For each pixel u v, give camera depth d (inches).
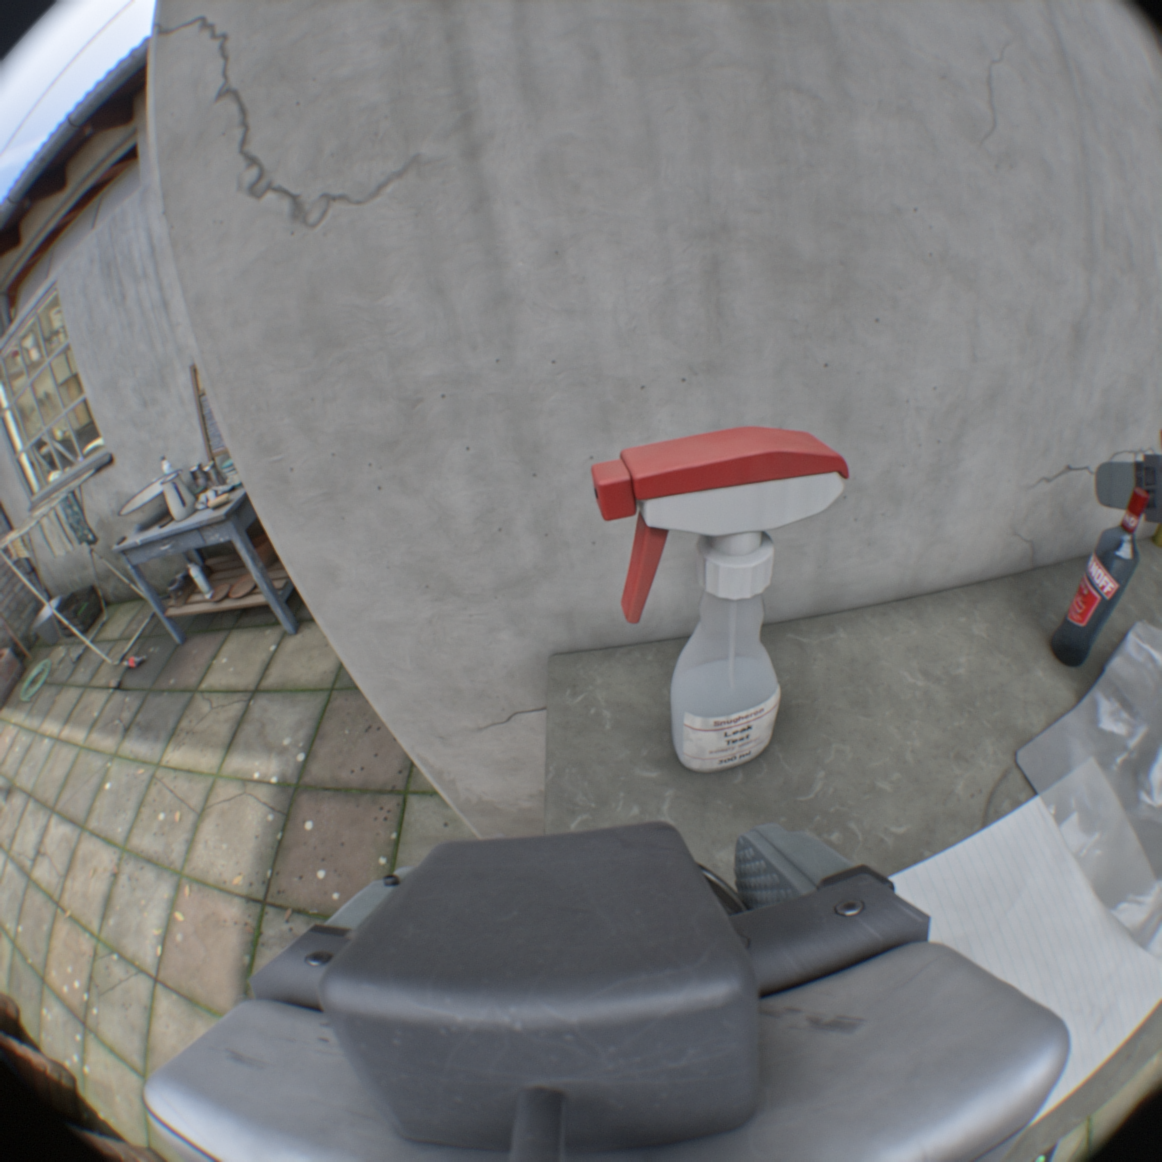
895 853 8.03
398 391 9.95
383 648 14.70
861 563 13.47
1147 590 11.08
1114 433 10.49
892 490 11.97
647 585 7.70
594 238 8.29
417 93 6.03
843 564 13.46
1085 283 7.58
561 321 9.31
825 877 2.75
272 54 4.52
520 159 7.20
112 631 79.25
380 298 8.67
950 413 10.54
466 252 8.29
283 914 33.65
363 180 7.05
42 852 29.78
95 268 43.34
